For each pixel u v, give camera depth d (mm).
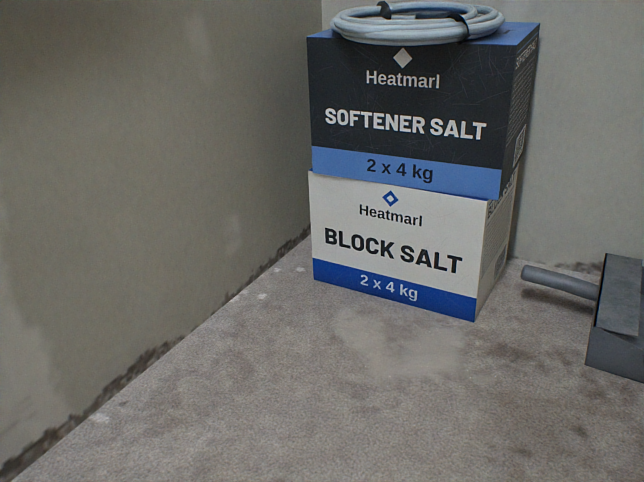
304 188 1073
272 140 947
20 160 566
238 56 827
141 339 770
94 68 619
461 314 862
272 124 938
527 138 919
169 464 646
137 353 769
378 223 865
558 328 838
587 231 936
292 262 1037
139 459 654
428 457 641
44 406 653
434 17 867
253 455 653
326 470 631
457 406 708
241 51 830
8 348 597
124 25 642
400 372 767
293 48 946
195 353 818
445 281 851
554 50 845
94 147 640
